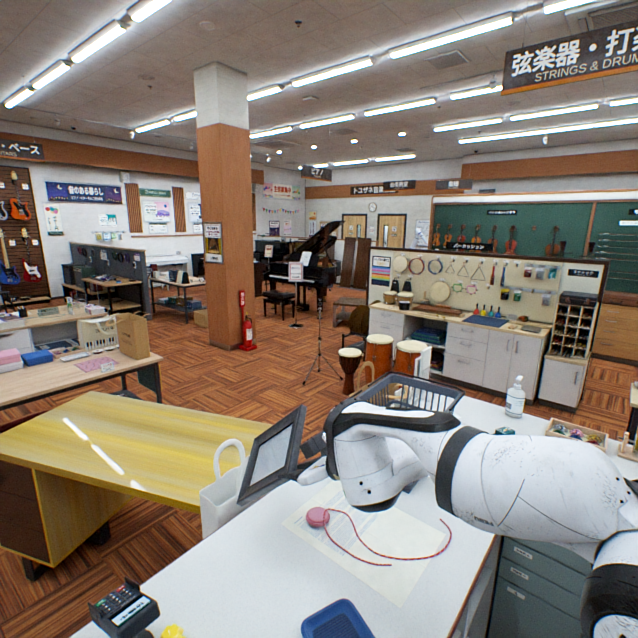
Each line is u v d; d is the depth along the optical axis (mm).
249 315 5380
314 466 794
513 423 1806
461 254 4573
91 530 2065
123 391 3621
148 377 3417
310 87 5337
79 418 2093
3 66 4751
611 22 3468
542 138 8248
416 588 985
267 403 3891
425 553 1088
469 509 430
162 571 1024
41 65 4710
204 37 3925
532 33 3750
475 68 4604
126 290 7340
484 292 4471
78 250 8520
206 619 903
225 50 4216
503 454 412
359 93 5555
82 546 2167
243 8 3381
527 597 1413
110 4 3353
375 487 598
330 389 4236
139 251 6677
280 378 4514
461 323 4150
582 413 3767
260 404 3868
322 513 1199
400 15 3457
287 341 5906
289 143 9052
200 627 885
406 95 5610
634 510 348
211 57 4401
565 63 2119
